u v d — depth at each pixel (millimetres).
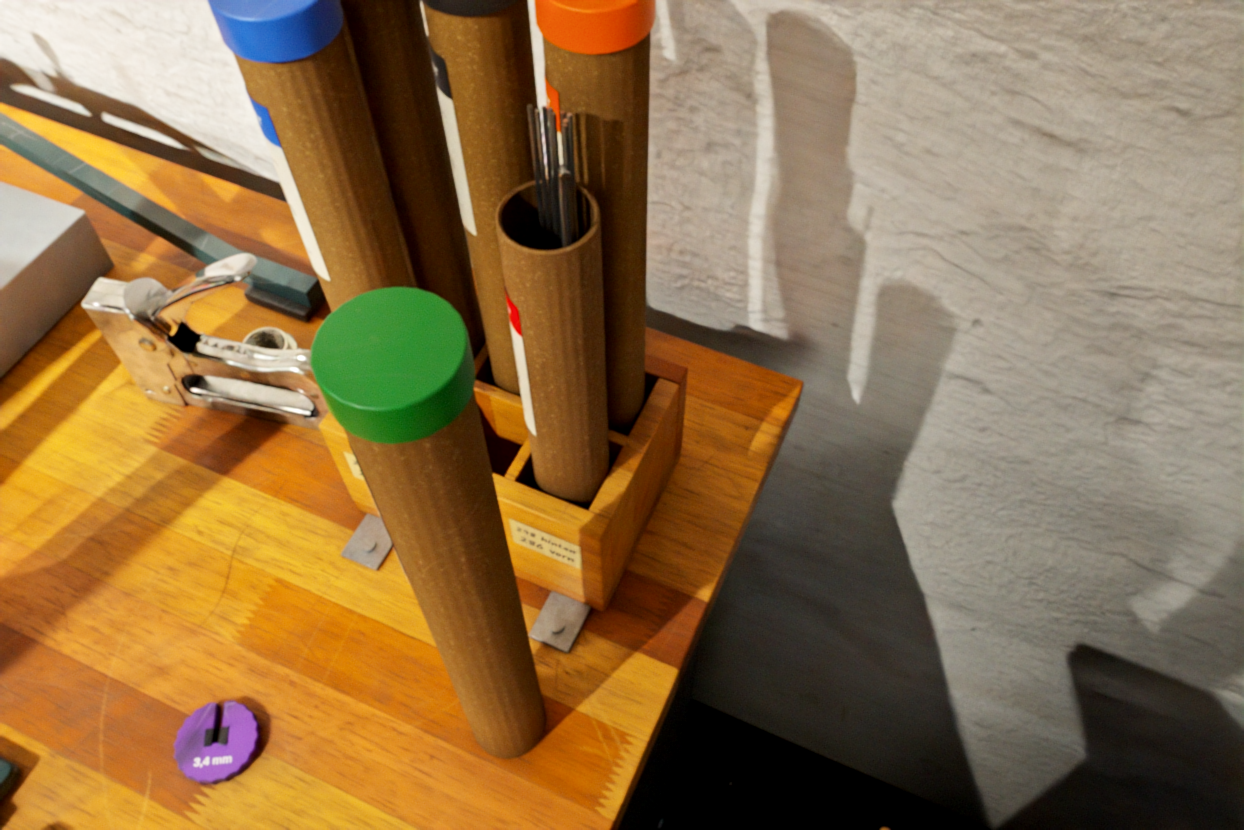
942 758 1188
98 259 694
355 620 564
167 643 558
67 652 556
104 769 521
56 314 676
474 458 301
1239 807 963
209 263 688
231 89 731
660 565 581
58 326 681
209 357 593
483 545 338
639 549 586
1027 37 422
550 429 454
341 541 591
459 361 265
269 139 374
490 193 421
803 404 764
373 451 279
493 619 383
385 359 266
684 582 575
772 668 1199
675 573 578
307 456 623
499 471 602
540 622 559
